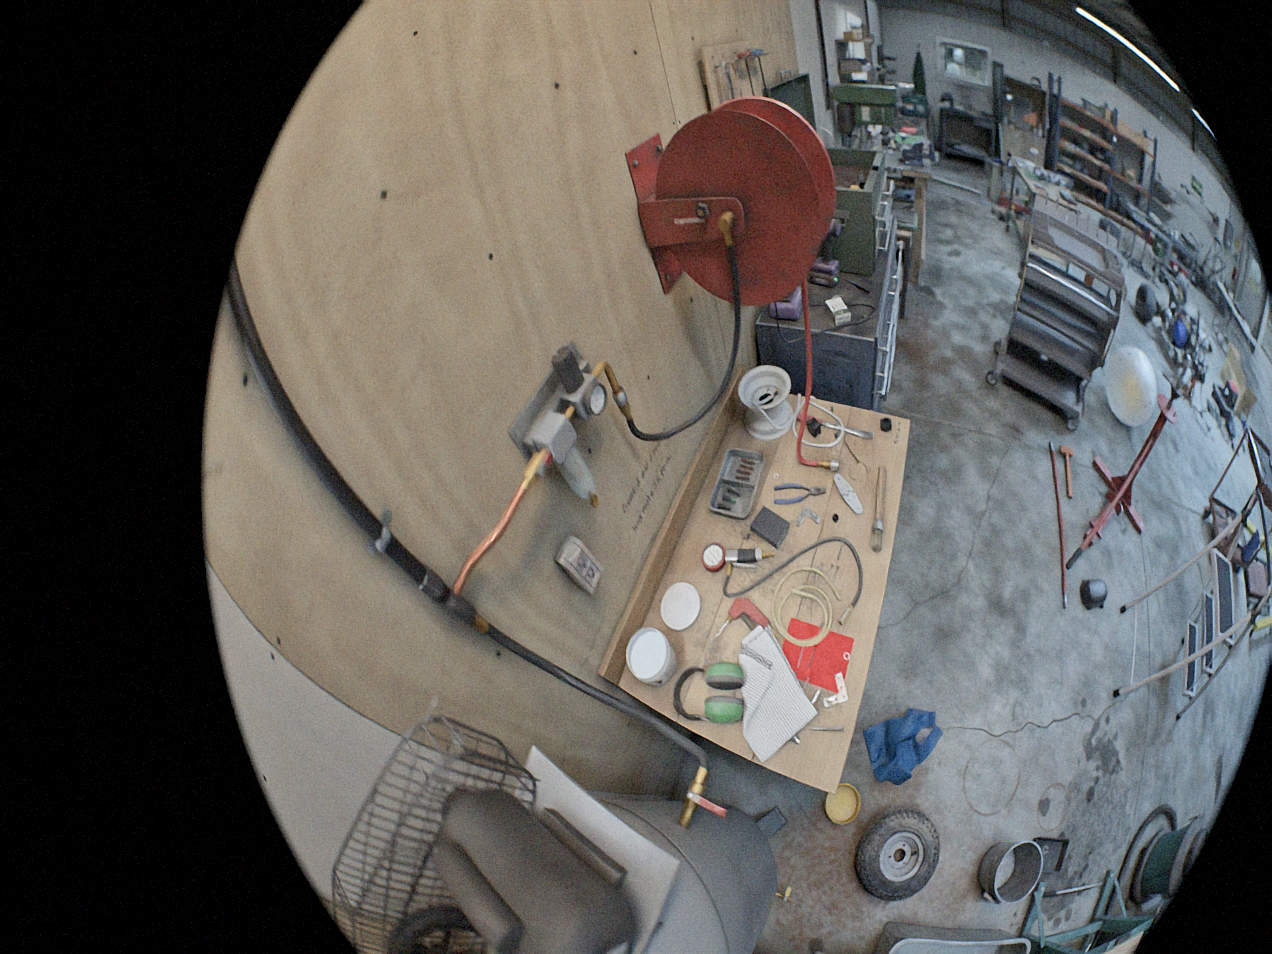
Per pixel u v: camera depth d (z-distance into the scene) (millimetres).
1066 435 1970
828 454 1239
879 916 1014
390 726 356
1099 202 3837
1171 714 870
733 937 438
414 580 405
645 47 597
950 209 3868
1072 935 497
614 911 263
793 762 798
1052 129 3831
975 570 1711
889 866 1064
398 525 391
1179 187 2202
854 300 1406
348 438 297
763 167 602
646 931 317
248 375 107
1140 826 658
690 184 676
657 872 363
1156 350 2159
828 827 1278
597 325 727
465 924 257
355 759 270
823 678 890
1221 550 953
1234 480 1176
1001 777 1185
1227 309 2007
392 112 209
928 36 3929
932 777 1285
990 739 1291
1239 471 1160
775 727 828
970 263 3142
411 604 416
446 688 479
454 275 412
